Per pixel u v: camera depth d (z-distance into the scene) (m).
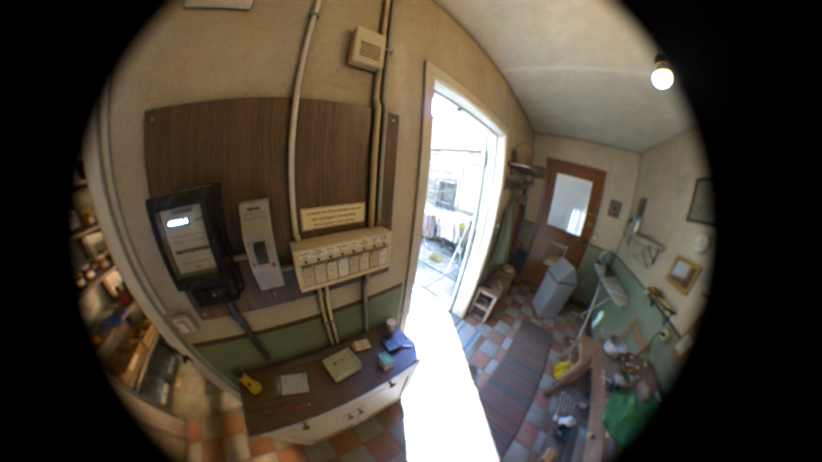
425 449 0.514
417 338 1.569
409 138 0.586
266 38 0.186
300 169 0.387
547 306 1.561
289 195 0.381
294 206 0.395
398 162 0.592
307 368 0.505
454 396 0.923
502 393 0.847
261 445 0.334
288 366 0.486
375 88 0.421
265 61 0.221
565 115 1.043
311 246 0.412
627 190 0.911
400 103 0.510
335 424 0.488
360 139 0.460
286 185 0.377
